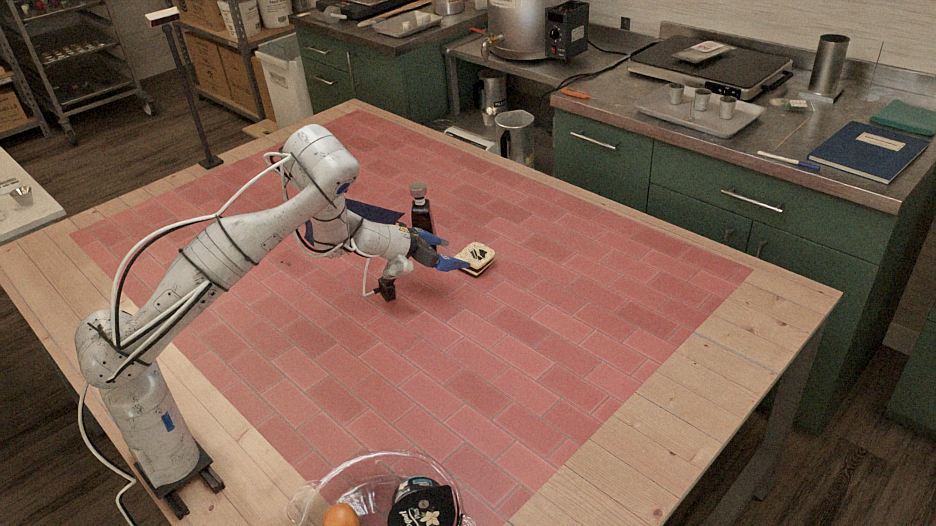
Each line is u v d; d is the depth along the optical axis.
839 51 1.830
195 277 0.974
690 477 1.115
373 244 1.370
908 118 1.762
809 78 2.034
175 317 0.956
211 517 1.111
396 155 2.115
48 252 1.794
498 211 1.813
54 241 1.836
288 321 1.501
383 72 2.662
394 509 1.007
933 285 2.135
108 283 1.662
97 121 4.394
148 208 1.947
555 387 1.293
